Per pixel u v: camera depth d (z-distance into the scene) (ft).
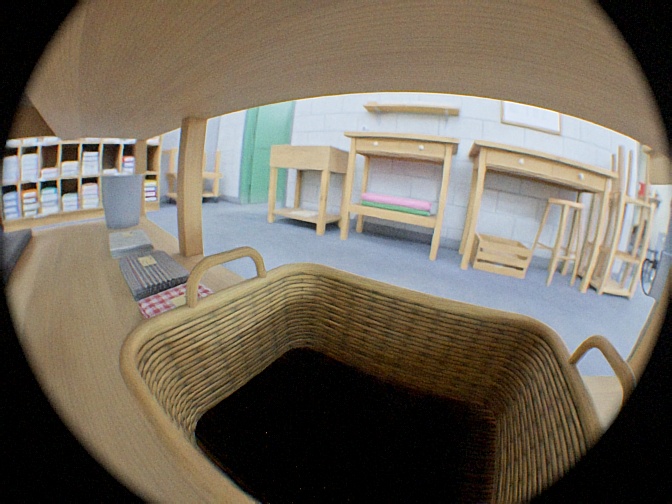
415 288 3.623
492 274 4.382
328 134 7.697
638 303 1.958
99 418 0.318
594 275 3.378
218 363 0.708
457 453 0.493
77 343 0.580
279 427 0.635
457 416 0.684
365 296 1.037
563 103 0.615
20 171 1.922
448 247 6.275
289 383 0.884
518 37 0.392
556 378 0.409
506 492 0.215
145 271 1.439
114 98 0.962
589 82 0.378
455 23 0.451
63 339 0.529
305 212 7.619
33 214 2.566
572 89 0.483
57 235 1.621
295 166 6.547
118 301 1.090
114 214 2.402
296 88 1.225
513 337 0.710
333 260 4.613
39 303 0.587
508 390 0.639
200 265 0.643
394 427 0.670
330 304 1.126
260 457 0.482
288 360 1.039
